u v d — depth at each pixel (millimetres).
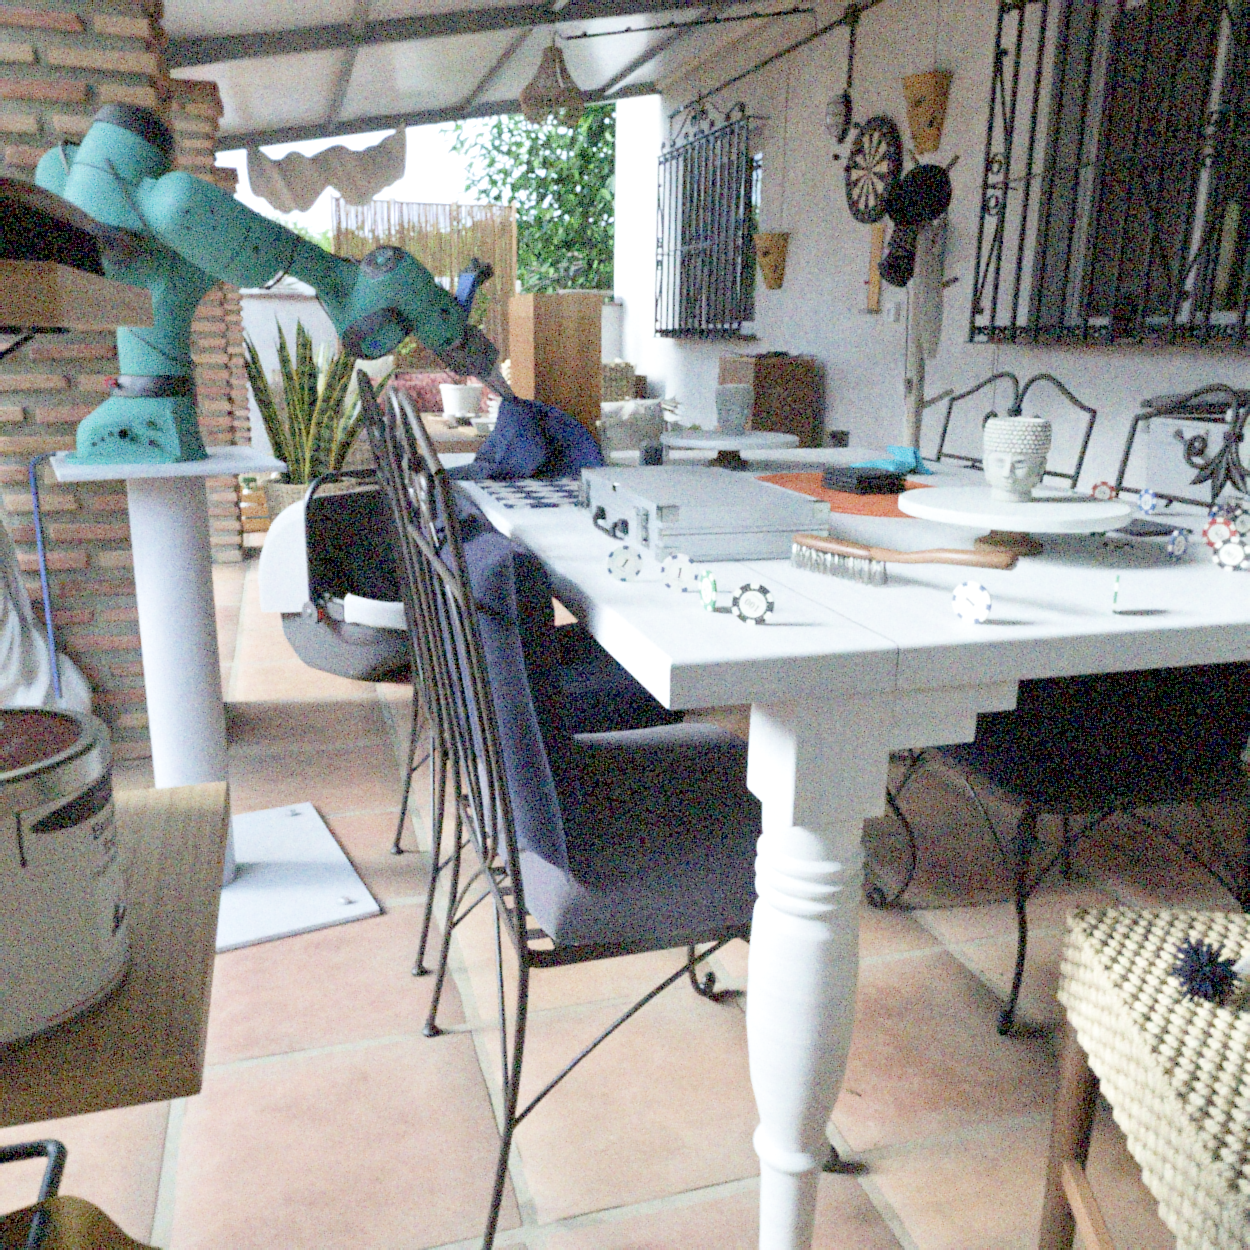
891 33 4822
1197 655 1039
